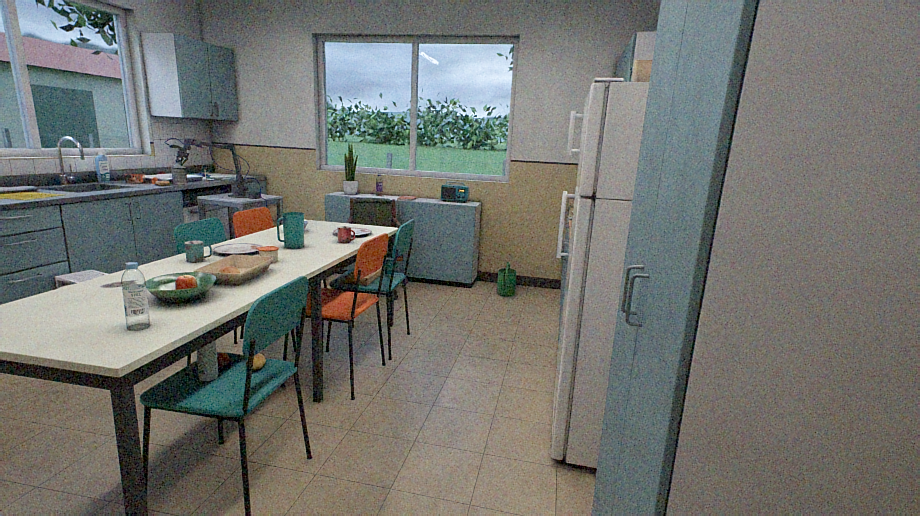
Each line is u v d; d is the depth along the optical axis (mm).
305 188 5136
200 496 1924
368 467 2122
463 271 4623
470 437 2365
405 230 3108
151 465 2086
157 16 4460
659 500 875
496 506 1935
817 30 666
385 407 2587
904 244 701
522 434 2409
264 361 1977
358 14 4609
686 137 911
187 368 1957
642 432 1039
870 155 685
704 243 760
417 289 4584
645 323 1117
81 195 3284
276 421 2424
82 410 2459
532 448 2305
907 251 703
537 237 4725
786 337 763
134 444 1447
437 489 2010
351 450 2229
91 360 1380
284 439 2288
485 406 2642
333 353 3185
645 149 1369
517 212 4711
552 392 2824
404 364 3078
